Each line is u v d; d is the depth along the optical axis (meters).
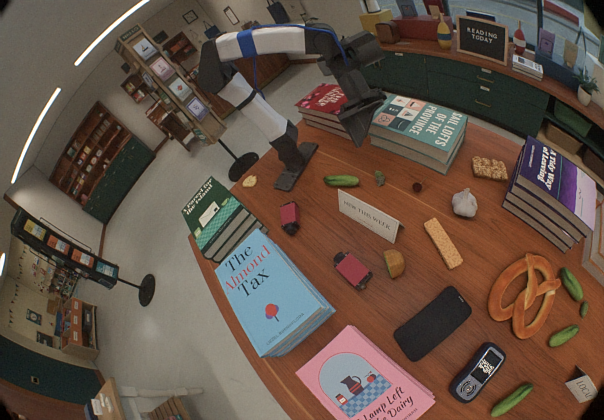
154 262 2.120
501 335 0.212
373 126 0.519
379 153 0.554
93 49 1.812
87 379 1.217
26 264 2.555
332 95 0.642
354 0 1.575
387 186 0.491
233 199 0.525
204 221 0.535
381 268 0.401
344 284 0.418
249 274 0.422
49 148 2.528
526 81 0.604
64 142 2.805
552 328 0.141
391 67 1.517
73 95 2.493
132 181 4.243
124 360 1.528
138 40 0.939
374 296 0.378
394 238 0.403
